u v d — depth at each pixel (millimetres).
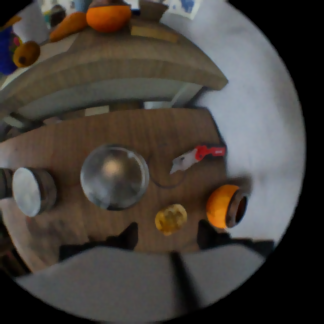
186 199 160
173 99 256
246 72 73
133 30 106
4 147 143
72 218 137
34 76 81
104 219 143
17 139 154
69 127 171
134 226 92
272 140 58
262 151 85
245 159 132
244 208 85
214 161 181
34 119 210
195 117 200
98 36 112
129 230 81
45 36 113
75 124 174
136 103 813
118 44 103
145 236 140
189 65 106
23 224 110
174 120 192
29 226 113
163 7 90
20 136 157
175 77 134
